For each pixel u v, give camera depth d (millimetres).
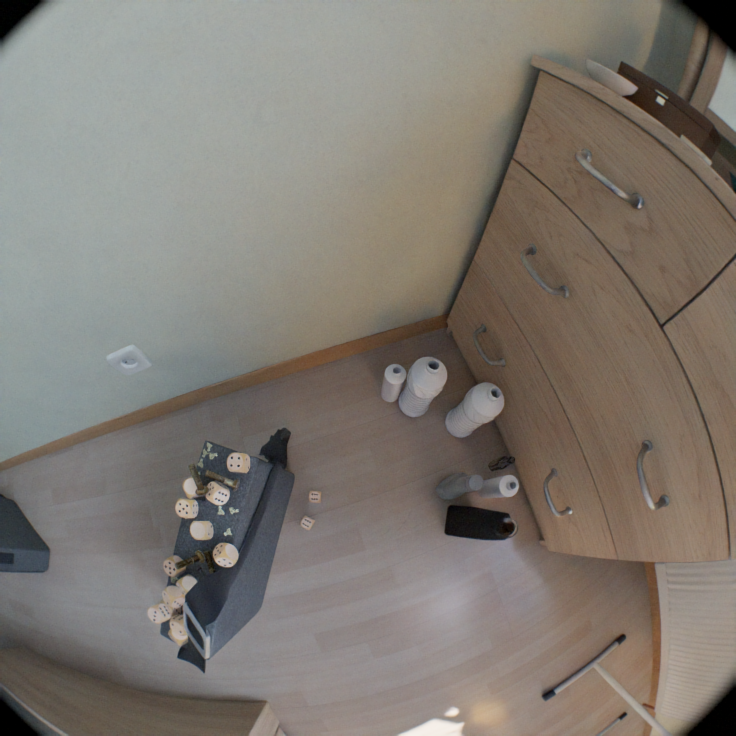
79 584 523
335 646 551
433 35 202
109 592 540
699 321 186
